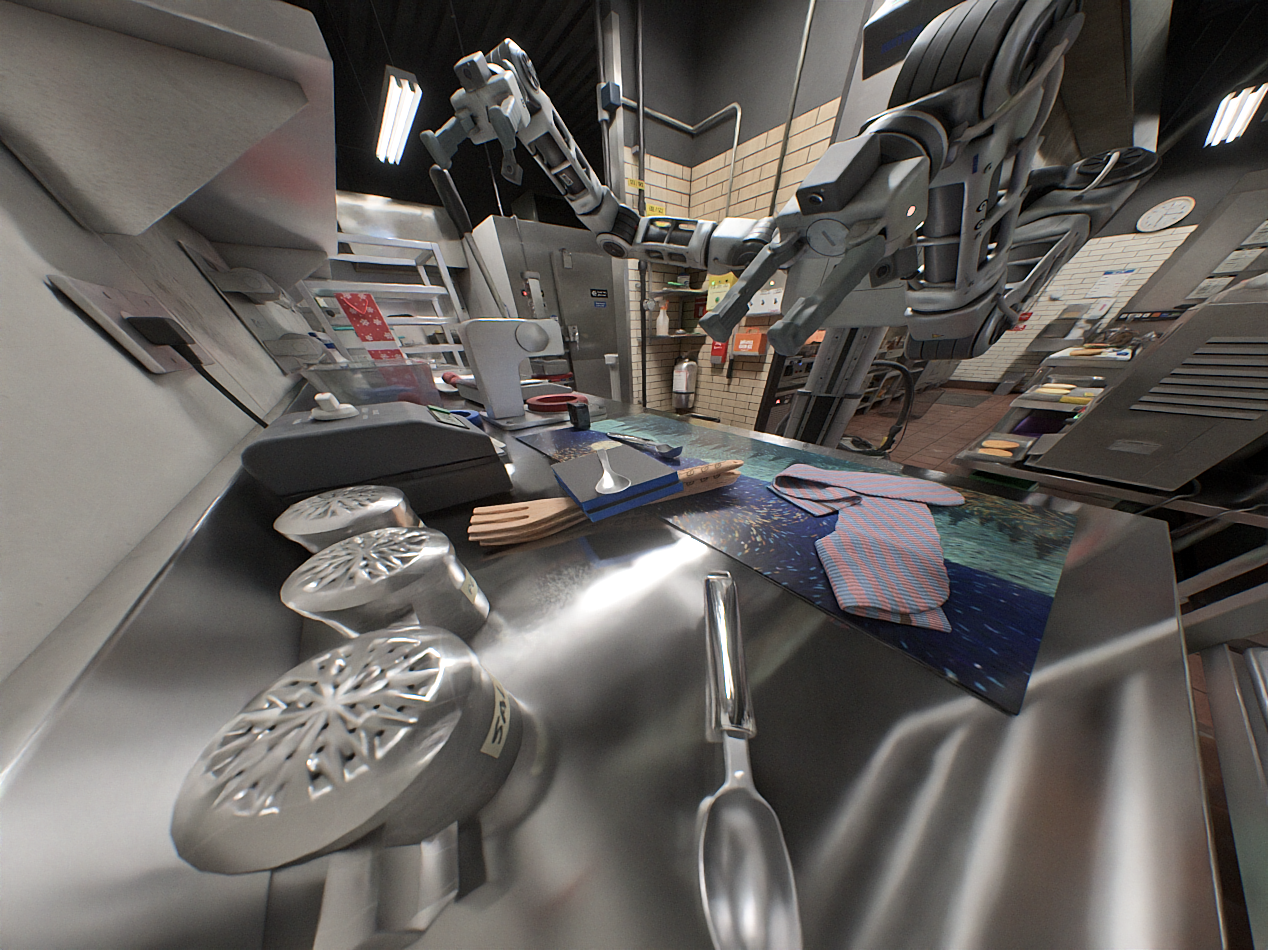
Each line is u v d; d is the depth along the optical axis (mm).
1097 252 3585
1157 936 100
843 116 1267
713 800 120
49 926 72
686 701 167
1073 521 304
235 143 333
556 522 305
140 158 309
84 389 200
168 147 314
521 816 129
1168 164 3099
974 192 231
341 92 2790
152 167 315
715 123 1602
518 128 425
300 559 265
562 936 103
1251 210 1881
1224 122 2444
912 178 184
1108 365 1469
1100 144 2195
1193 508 885
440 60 2934
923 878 112
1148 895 108
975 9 171
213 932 94
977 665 178
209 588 165
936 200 252
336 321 1150
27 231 237
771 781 137
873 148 185
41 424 163
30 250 228
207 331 454
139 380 254
